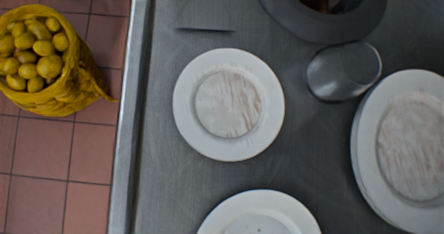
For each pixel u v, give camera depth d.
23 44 0.924
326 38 0.511
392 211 0.432
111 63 1.397
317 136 0.485
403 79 0.476
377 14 0.526
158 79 0.490
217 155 0.441
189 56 0.500
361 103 0.478
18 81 0.976
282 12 0.514
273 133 0.451
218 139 0.451
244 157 0.442
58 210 1.260
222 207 0.439
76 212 1.263
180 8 0.516
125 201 0.431
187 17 0.502
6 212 1.245
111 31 1.426
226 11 0.507
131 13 0.487
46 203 1.263
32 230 1.237
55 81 1.044
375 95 0.466
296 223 0.442
